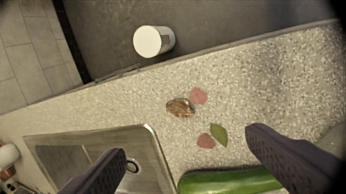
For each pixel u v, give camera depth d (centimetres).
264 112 22.1
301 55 18.2
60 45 128.7
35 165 56.7
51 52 120.8
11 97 91.6
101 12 124.6
